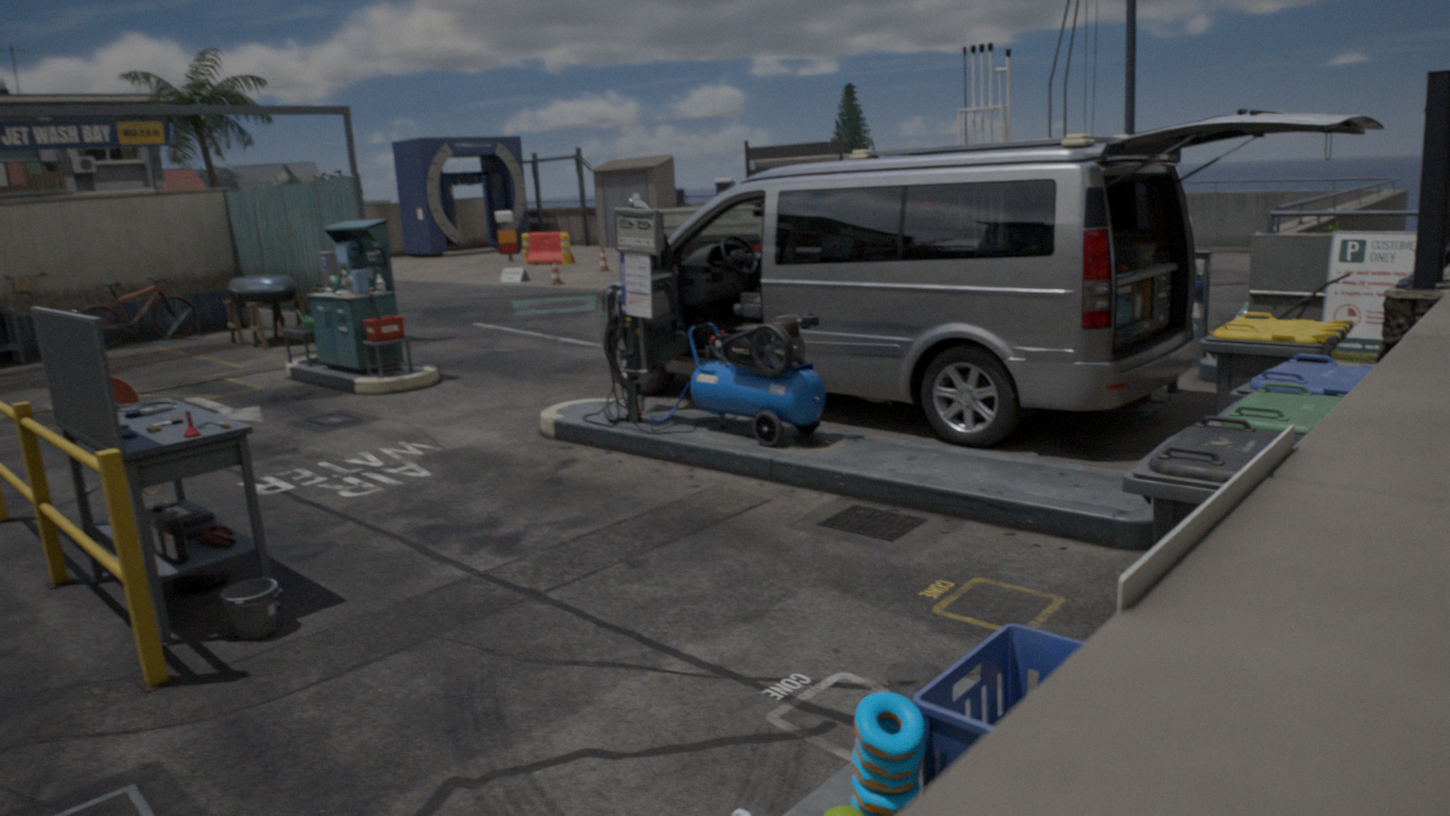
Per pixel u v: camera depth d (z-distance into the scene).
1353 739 0.421
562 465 6.388
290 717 3.371
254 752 3.154
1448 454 0.811
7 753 3.186
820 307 6.811
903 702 1.289
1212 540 0.660
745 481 5.818
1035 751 0.433
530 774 2.970
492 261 27.810
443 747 3.142
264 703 3.476
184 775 3.033
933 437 6.539
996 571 4.289
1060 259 5.573
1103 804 0.392
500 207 33.362
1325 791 0.388
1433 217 4.560
